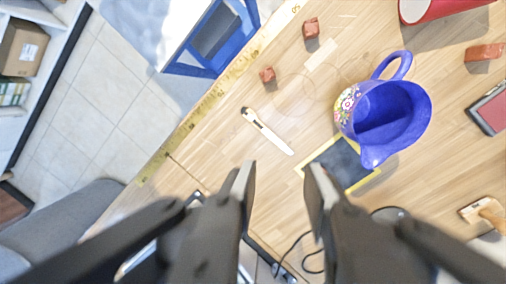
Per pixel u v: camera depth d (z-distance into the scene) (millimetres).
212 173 431
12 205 1718
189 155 425
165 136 1444
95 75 1370
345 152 375
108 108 1437
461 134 338
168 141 421
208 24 880
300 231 447
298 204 426
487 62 302
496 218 332
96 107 1448
